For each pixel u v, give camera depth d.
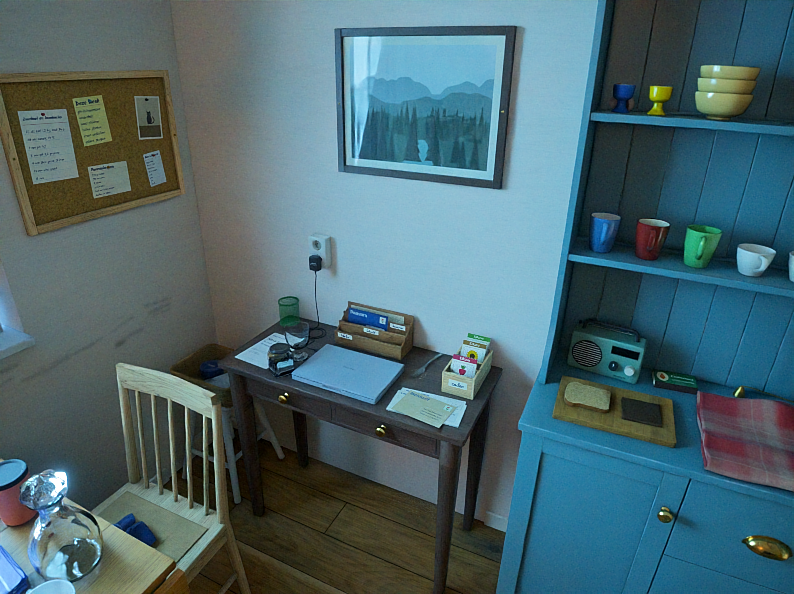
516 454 1.844
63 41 1.469
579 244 1.360
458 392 1.569
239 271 2.119
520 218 1.513
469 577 1.811
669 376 1.415
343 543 1.939
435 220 1.638
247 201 1.957
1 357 1.432
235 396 1.795
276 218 1.925
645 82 1.225
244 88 1.769
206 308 2.248
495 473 1.921
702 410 1.279
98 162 1.641
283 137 1.774
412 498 2.152
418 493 2.146
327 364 1.684
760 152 1.172
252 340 1.873
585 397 1.305
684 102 1.204
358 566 1.847
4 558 0.986
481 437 1.786
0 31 1.312
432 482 2.085
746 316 1.318
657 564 1.246
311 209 1.837
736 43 1.116
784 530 1.068
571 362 1.491
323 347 1.785
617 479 1.215
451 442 1.402
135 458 1.579
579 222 1.418
